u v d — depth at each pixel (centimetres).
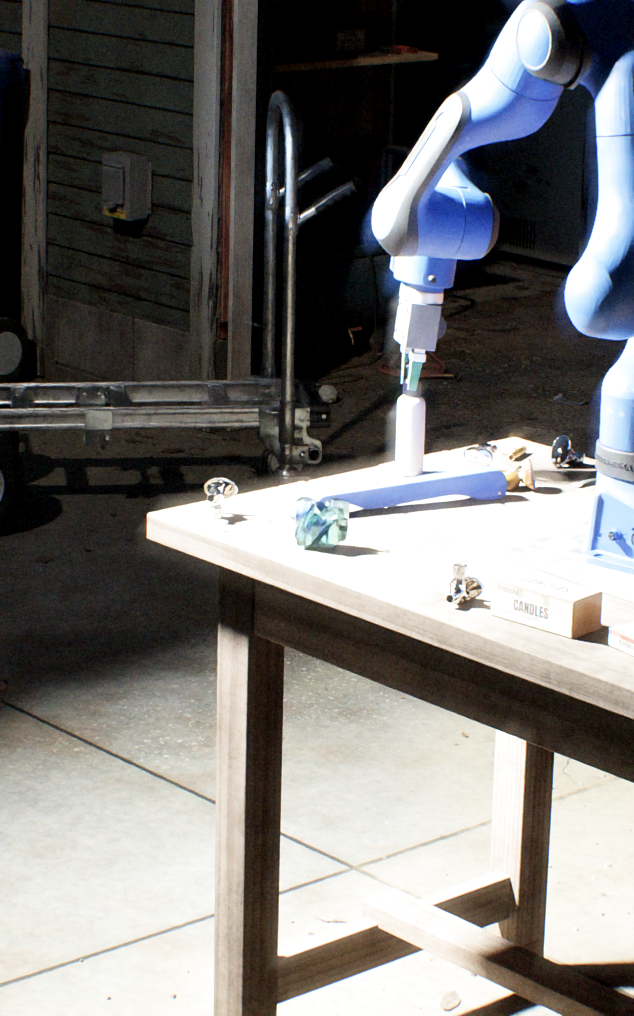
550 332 911.0
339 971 403.0
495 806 425.4
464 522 379.4
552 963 388.3
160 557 650.9
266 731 380.1
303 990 398.5
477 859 479.7
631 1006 375.1
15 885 463.0
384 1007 422.0
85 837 484.4
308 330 837.5
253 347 780.6
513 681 337.4
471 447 400.7
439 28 1294.1
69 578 632.8
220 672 380.1
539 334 907.7
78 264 806.1
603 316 345.8
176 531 375.0
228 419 673.2
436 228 380.3
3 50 790.3
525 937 427.5
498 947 393.2
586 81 352.3
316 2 859.4
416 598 345.3
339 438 765.3
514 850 423.6
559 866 477.4
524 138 1013.5
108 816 494.2
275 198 693.5
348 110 877.9
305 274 839.7
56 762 519.5
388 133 894.4
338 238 846.3
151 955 437.9
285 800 504.3
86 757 522.5
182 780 512.5
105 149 787.9
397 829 492.2
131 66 772.6
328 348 844.9
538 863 425.9
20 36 812.6
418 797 507.4
